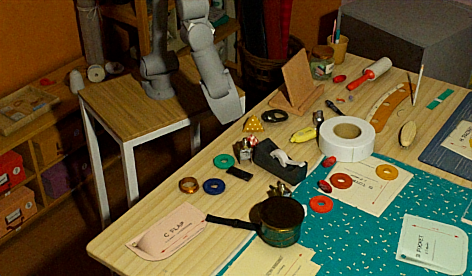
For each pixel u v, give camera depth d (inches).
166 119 69.47
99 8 108.55
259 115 70.89
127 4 114.19
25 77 108.47
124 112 70.59
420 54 92.24
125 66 121.93
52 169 106.60
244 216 56.73
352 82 74.79
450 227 55.78
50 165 102.89
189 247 53.42
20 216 101.33
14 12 101.76
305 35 139.71
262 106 72.50
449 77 100.03
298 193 59.47
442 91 75.64
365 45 100.42
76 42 115.90
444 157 64.37
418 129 68.79
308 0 134.47
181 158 121.21
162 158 121.16
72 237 103.03
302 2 135.68
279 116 70.75
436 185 60.73
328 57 75.76
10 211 99.09
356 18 99.74
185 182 60.55
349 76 78.60
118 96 73.48
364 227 55.69
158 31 67.18
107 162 116.10
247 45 132.56
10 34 102.60
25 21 104.25
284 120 69.33
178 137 127.15
